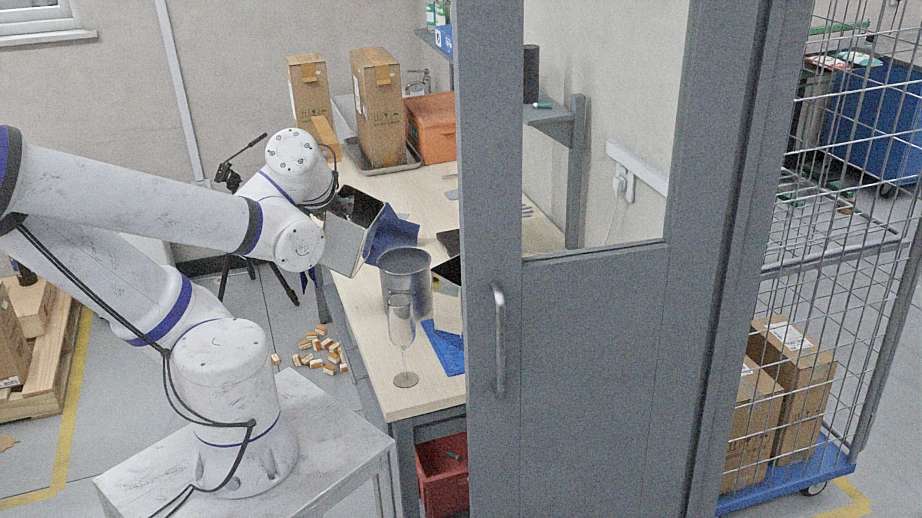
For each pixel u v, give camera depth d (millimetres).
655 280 1523
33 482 2545
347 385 2934
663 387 1674
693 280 1546
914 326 3162
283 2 3246
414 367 1741
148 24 3116
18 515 2424
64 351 3130
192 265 3652
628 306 1540
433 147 2742
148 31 3128
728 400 1829
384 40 3463
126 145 3308
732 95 1359
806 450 2291
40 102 3119
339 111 3262
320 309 3254
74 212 1083
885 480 2444
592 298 1509
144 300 1330
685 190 1435
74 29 3075
